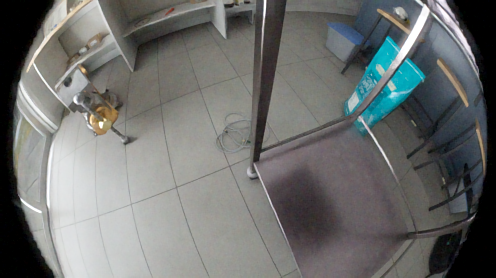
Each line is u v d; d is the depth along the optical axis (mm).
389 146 867
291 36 1462
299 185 481
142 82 1113
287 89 1064
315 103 1012
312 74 1159
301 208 447
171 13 1154
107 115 663
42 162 626
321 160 521
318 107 996
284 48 1329
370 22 1117
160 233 626
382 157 829
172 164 797
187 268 557
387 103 592
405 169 783
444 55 516
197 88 1059
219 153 834
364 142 557
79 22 738
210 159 817
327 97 1045
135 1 1014
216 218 680
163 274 527
